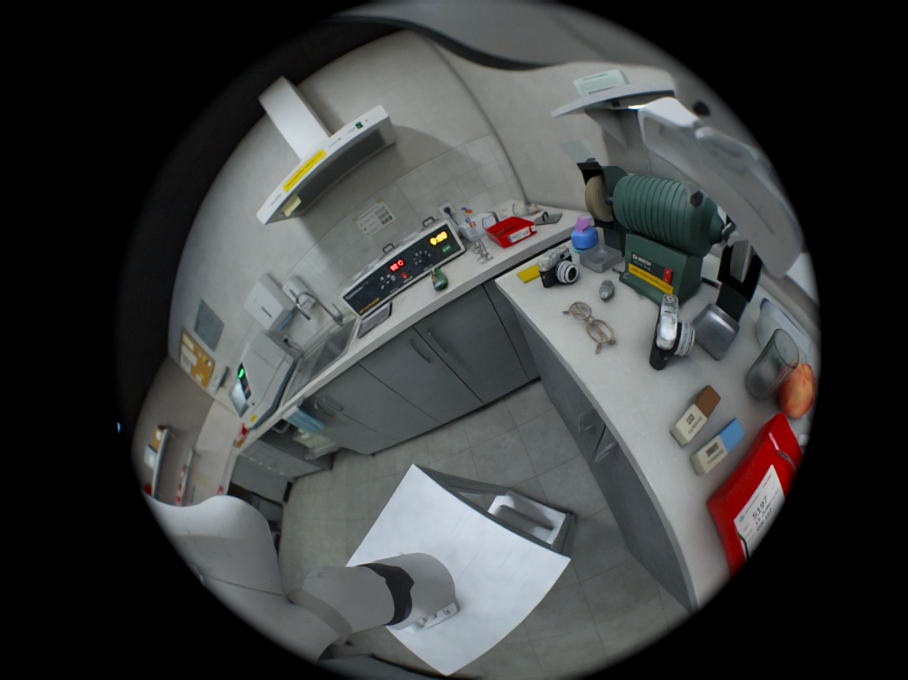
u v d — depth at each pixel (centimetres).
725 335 16.6
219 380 107.4
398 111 61.2
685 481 11.8
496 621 12.1
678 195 14.4
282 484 155.8
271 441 117.3
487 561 22.0
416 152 80.9
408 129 70.5
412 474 40.6
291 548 99.7
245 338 113.9
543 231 72.0
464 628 11.8
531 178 88.1
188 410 90.3
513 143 75.4
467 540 26.1
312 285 111.9
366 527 105.2
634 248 30.2
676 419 17.3
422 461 129.5
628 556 39.2
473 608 15.2
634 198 22.4
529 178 89.7
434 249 89.0
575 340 34.8
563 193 74.6
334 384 89.5
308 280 108.9
